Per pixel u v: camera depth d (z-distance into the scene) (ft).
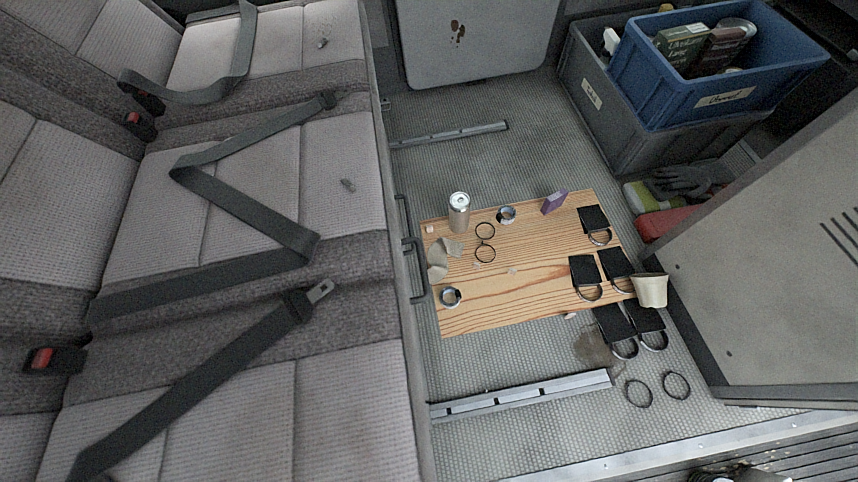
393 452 1.289
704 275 2.429
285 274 1.700
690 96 2.622
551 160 3.774
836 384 1.722
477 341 2.866
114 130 2.203
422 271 2.173
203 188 2.018
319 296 1.604
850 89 3.234
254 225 1.854
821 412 2.461
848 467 2.555
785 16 3.483
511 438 2.510
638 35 2.823
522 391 2.621
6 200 1.632
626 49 3.045
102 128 2.141
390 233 1.798
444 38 3.829
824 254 1.670
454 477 2.416
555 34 4.225
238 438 1.362
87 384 1.517
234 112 2.426
